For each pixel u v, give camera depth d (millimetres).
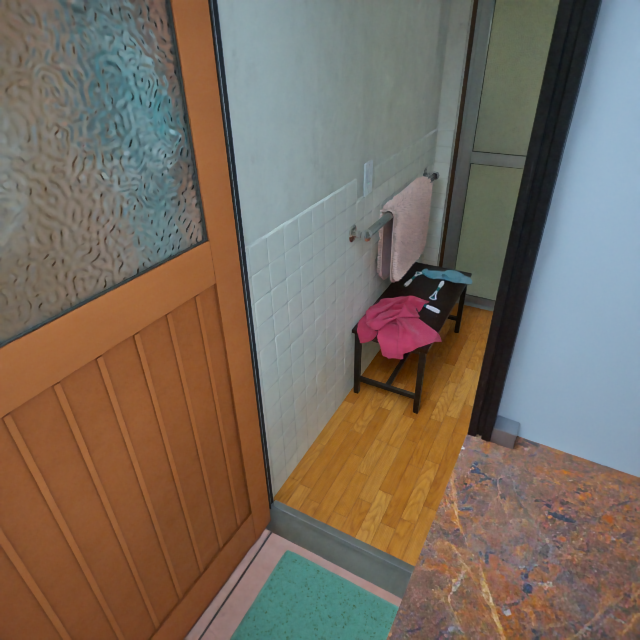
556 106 558
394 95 1803
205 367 1084
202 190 918
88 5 650
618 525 700
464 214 2591
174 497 1110
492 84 2228
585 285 669
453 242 2689
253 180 1142
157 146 811
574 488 756
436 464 1813
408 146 2083
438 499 1681
